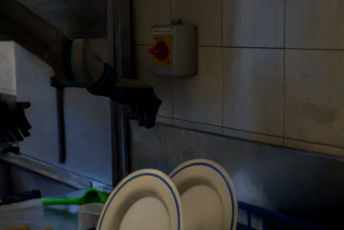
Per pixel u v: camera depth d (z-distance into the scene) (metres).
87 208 1.267
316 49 1.275
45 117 2.090
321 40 1.262
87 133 1.876
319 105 1.283
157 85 1.721
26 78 2.175
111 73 1.151
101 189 1.763
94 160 1.860
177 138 1.592
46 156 2.115
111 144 1.777
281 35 1.345
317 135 1.295
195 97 1.596
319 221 1.251
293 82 1.332
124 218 1.082
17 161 2.140
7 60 2.509
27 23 1.018
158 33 1.568
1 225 1.450
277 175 1.329
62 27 1.638
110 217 1.089
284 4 1.330
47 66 2.000
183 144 1.575
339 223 1.212
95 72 1.123
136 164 1.755
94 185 1.808
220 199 1.070
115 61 1.752
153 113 1.232
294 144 1.348
